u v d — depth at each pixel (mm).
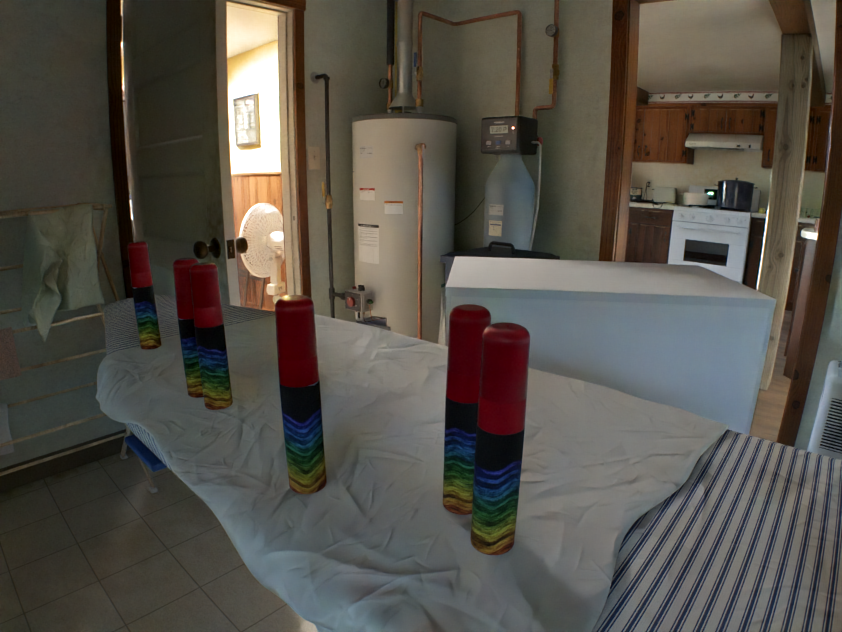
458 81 2650
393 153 2357
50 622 1173
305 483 363
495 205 2348
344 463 411
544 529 331
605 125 2195
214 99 1352
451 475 342
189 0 1387
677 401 1158
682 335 1115
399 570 295
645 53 3655
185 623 1241
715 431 458
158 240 1797
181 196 1625
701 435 453
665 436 454
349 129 2690
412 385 569
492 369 277
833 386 1503
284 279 3974
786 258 2587
